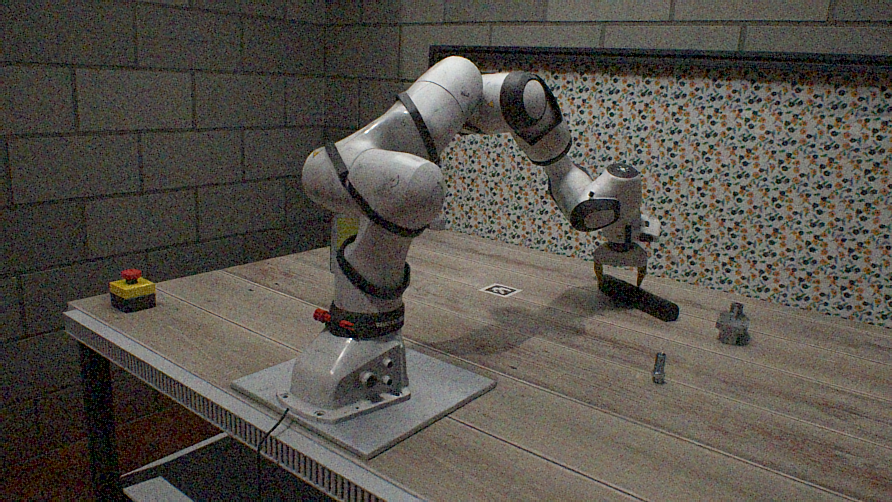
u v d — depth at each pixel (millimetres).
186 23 2165
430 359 1204
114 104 2028
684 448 964
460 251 2030
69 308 1416
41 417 2029
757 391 1165
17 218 1868
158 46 2104
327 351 1004
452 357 1245
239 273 1689
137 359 1185
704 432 1013
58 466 2006
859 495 864
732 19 1721
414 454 914
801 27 1626
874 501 852
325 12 2618
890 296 1517
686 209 1785
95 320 1333
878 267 1523
